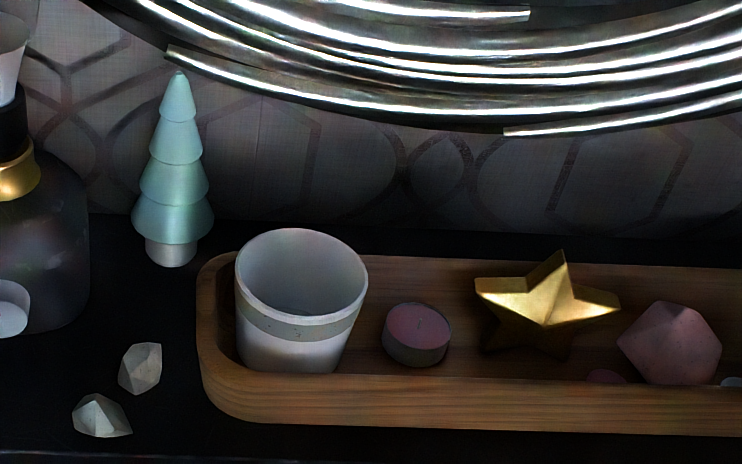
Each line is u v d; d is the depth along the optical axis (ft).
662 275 1.859
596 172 2.231
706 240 2.378
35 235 1.693
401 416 1.672
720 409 1.654
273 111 2.114
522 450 1.701
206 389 1.707
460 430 1.726
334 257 1.735
